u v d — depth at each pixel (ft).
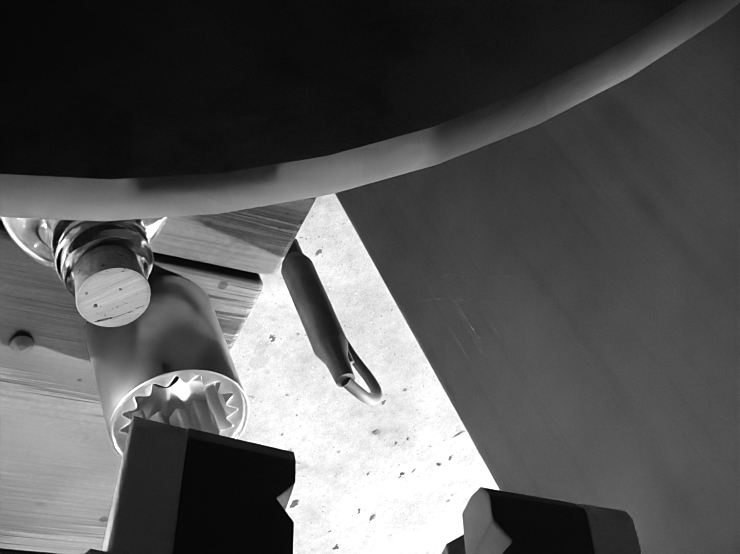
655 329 0.987
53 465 1.305
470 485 6.344
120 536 0.290
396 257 1.343
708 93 0.983
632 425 0.988
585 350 1.055
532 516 0.342
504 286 1.170
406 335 5.467
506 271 1.172
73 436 1.288
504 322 1.159
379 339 5.424
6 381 1.209
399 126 0.438
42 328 1.183
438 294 1.261
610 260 1.049
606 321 1.039
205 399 1.204
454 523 6.513
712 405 0.918
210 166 0.419
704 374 0.931
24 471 1.296
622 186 1.053
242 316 1.263
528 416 1.103
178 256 1.185
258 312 5.080
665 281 0.987
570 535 0.339
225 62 0.470
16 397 1.226
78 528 1.381
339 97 0.453
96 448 1.311
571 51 0.446
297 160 0.426
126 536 0.291
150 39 0.478
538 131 1.169
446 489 6.294
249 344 5.176
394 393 5.684
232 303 1.247
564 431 1.057
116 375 1.101
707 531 0.896
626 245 1.035
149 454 0.316
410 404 5.771
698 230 0.966
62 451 1.296
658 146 1.023
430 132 0.438
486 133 0.447
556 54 0.448
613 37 0.444
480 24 0.473
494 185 1.214
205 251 1.190
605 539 0.342
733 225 0.934
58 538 1.381
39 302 1.162
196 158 0.421
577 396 1.052
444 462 6.143
